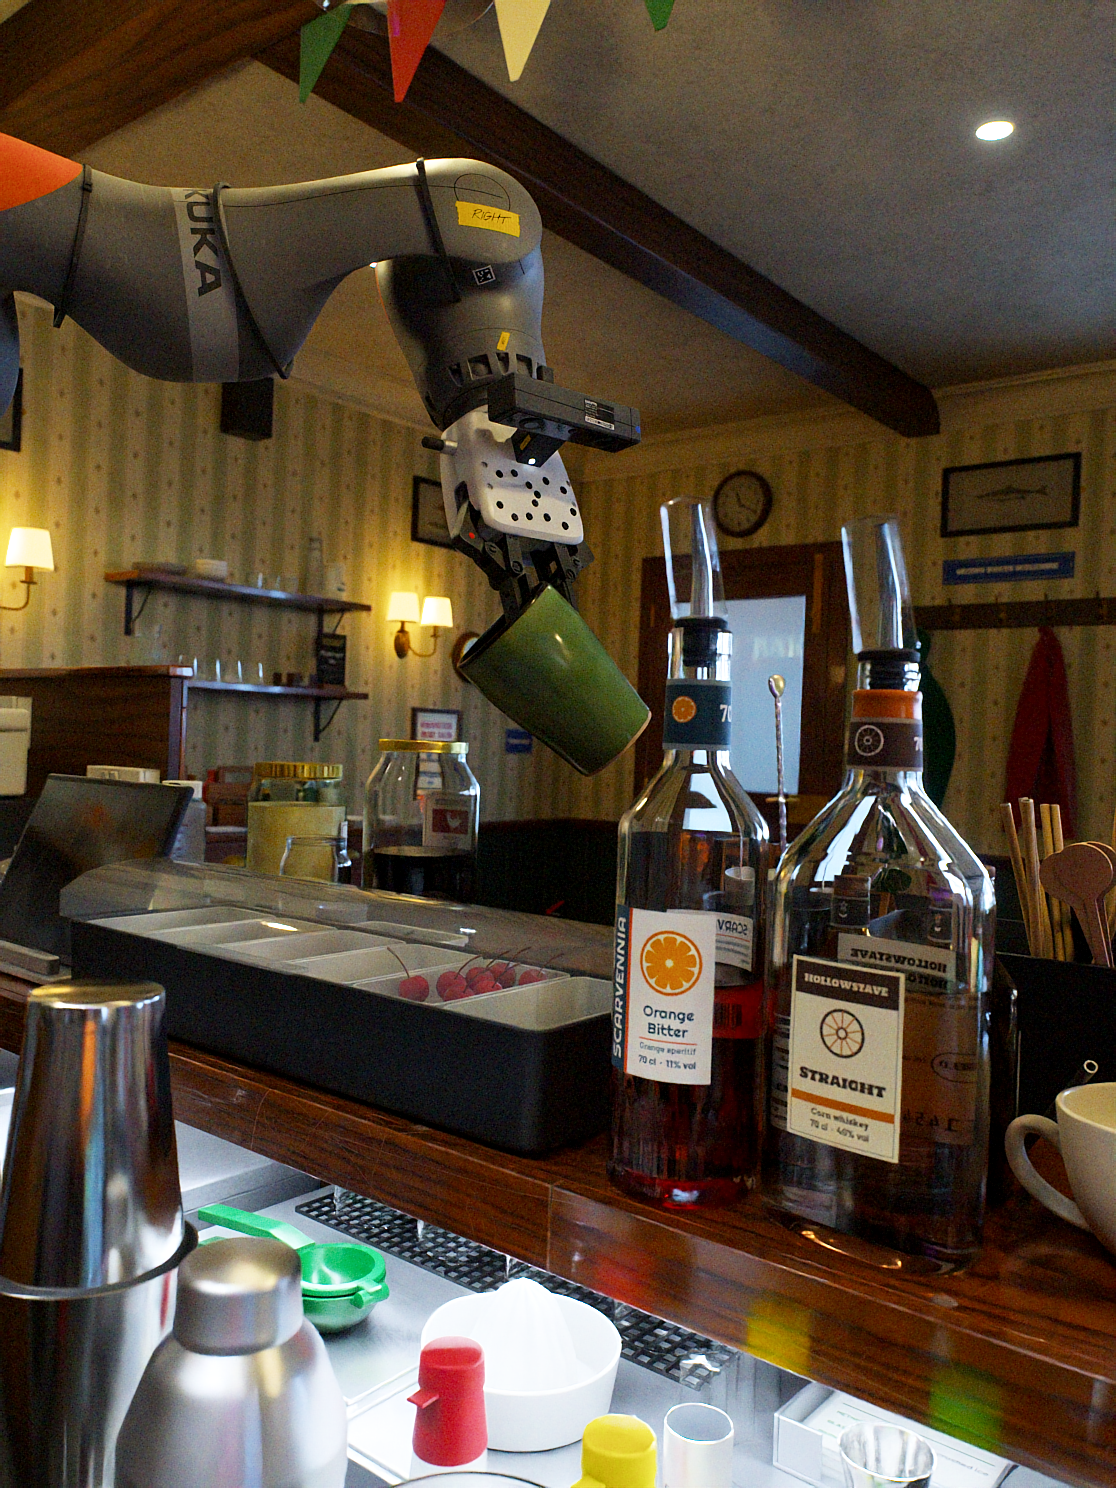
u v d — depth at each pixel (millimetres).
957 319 3823
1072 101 2534
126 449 3874
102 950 880
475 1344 541
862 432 4851
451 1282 862
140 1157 483
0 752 1705
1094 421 4299
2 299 810
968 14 2250
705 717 581
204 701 4140
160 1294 481
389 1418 688
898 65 2425
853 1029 514
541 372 819
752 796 5152
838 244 3291
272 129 2776
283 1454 403
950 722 4596
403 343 905
